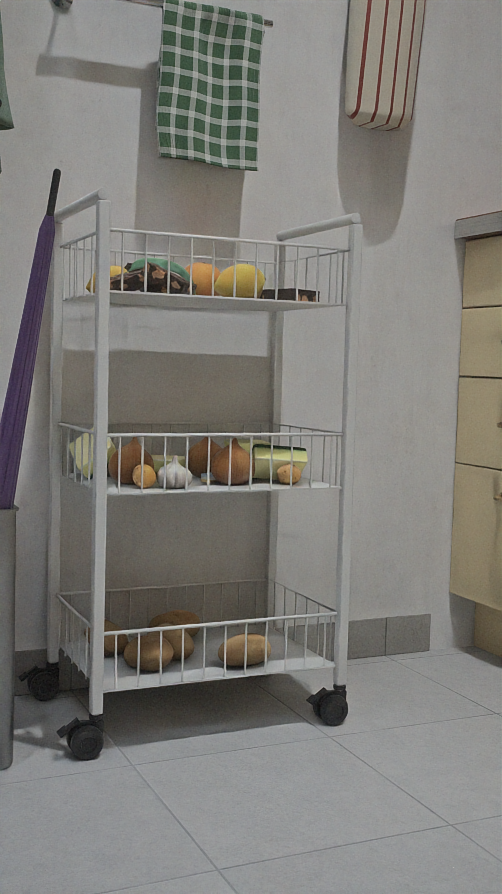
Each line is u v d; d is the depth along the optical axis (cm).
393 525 209.0
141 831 129.3
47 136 173.4
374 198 200.3
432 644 215.6
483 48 207.5
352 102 189.5
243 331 191.4
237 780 145.7
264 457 166.8
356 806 138.3
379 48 187.7
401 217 203.2
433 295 208.0
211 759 153.1
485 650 215.8
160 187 182.3
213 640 182.9
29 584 178.9
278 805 137.9
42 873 118.4
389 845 127.5
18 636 179.0
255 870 120.3
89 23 174.7
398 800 140.6
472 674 199.3
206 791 141.7
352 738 163.3
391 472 207.6
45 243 131.8
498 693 188.2
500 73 209.7
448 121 205.7
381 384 204.8
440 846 127.6
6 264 172.5
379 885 117.7
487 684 193.3
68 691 182.5
